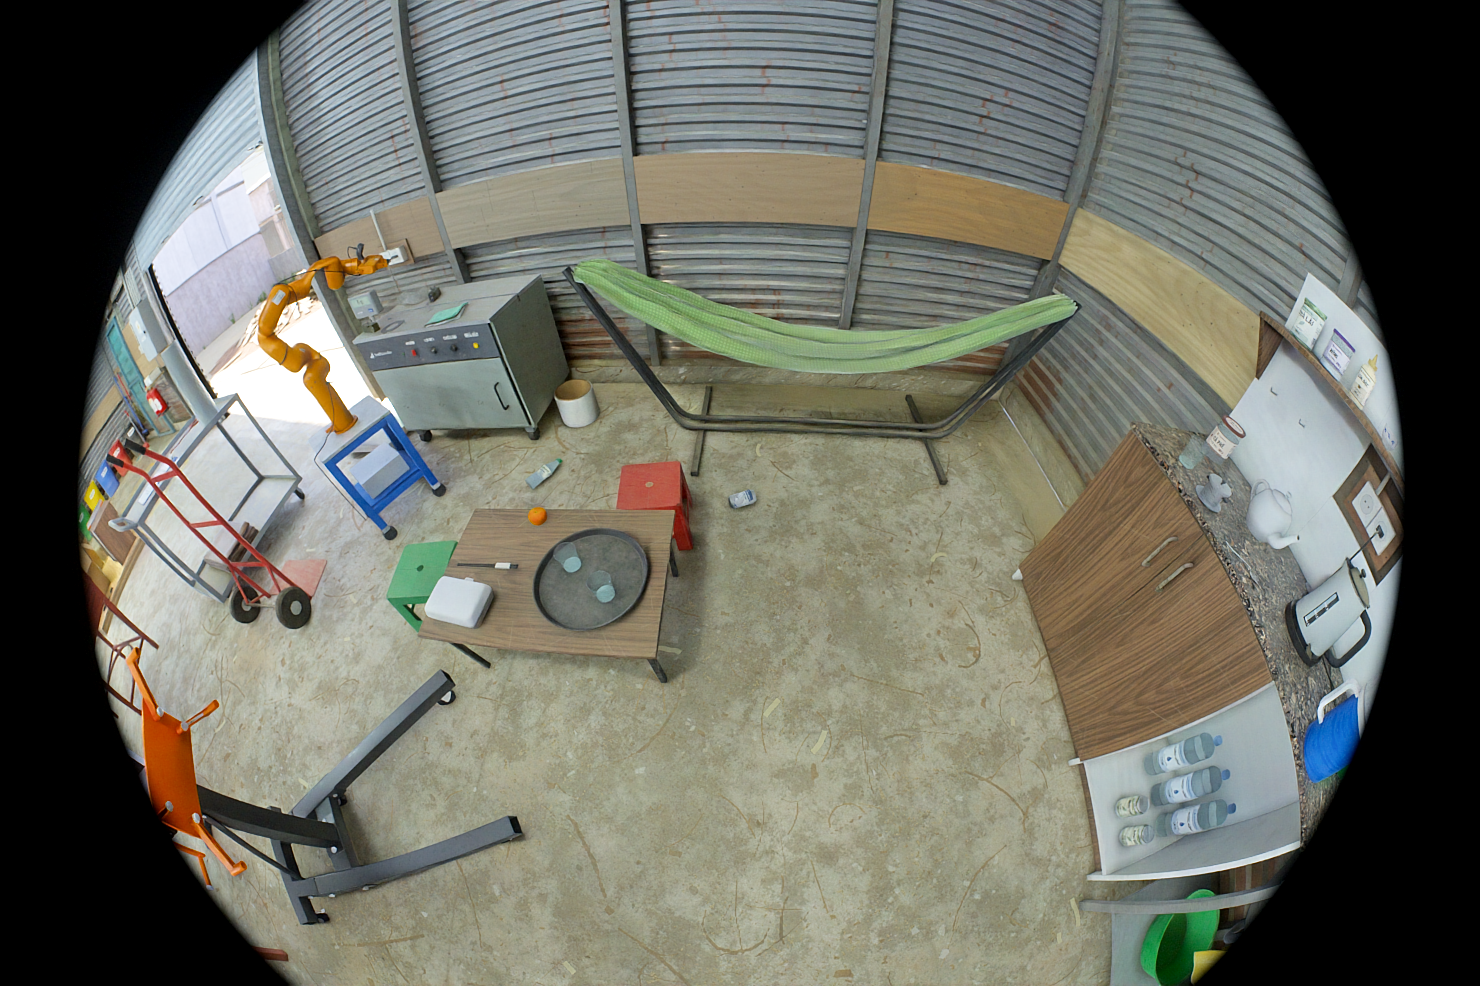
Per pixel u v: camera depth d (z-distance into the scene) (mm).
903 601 1491
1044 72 1066
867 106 1354
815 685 1288
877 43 1099
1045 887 791
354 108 1104
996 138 1375
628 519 1297
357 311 1854
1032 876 824
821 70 1261
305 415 2438
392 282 1963
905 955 728
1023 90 1154
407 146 1370
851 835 979
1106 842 778
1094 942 612
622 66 1198
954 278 1954
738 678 1306
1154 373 1272
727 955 758
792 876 908
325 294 1789
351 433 1337
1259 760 536
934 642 1377
